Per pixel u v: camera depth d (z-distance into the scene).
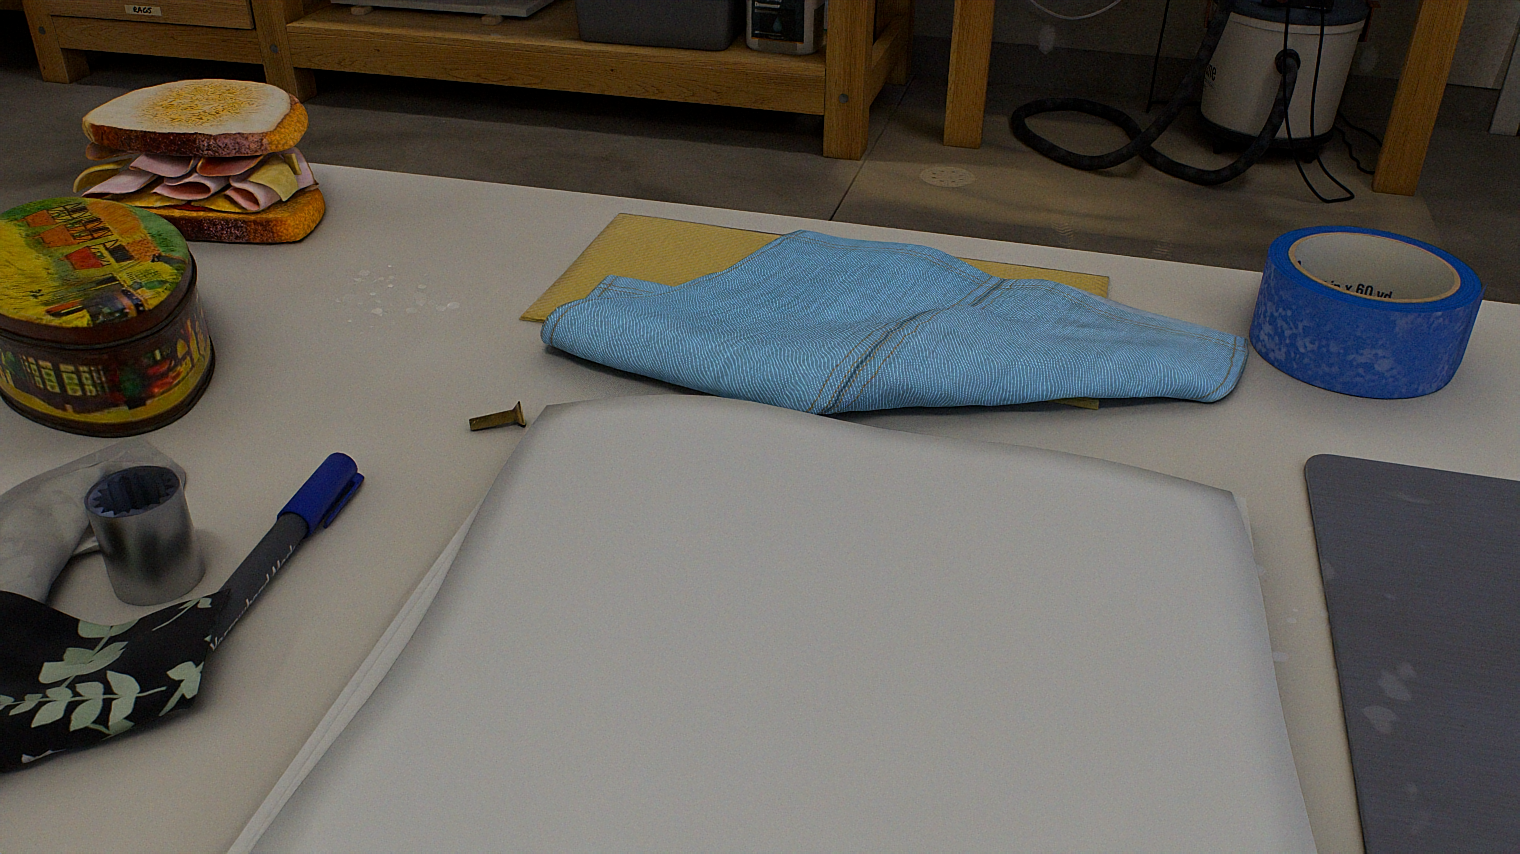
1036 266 0.739
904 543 0.482
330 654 0.458
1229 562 0.477
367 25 3.162
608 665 0.415
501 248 0.755
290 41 3.190
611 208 0.807
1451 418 0.600
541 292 0.706
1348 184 2.866
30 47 3.755
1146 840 0.363
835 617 0.446
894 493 0.508
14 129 3.133
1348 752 0.420
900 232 0.778
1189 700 0.413
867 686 0.418
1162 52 3.310
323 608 0.479
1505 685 0.441
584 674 0.412
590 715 0.398
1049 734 0.397
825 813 0.374
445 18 3.218
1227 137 2.958
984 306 0.670
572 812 0.368
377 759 0.389
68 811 0.395
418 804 0.371
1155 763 0.388
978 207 2.725
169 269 0.587
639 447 0.518
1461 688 0.440
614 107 3.270
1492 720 0.427
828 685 0.418
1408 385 0.611
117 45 3.336
